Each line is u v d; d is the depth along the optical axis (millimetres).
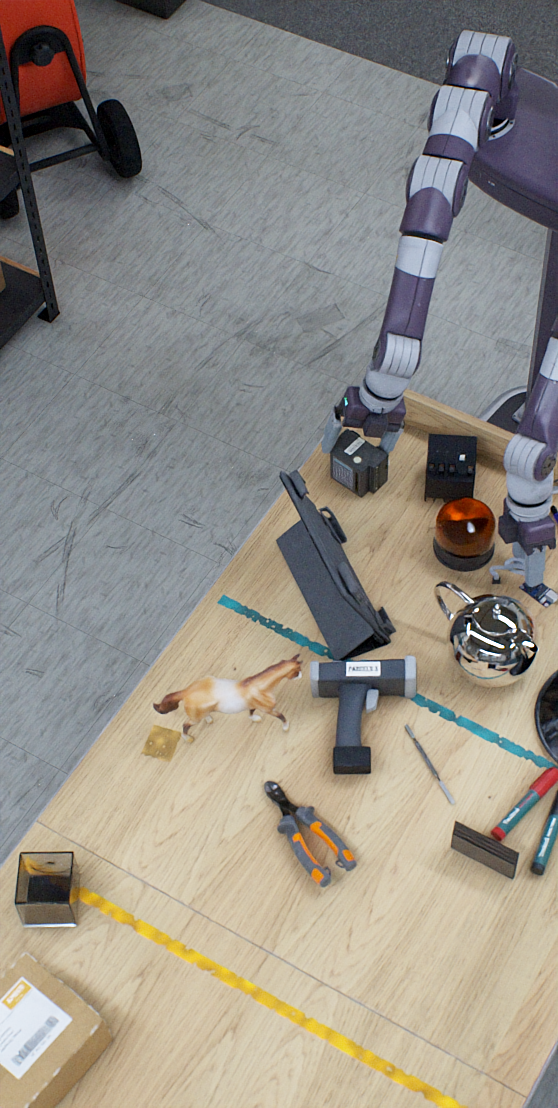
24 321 4089
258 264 4295
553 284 3275
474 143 2628
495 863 2344
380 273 4263
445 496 2721
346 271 4271
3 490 3885
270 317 4184
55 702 3545
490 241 4319
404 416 2659
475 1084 2186
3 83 3601
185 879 2368
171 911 2341
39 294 4102
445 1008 2247
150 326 4178
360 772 2449
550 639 2586
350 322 4166
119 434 3975
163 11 4881
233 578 2671
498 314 4167
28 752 3476
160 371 4089
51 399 4046
